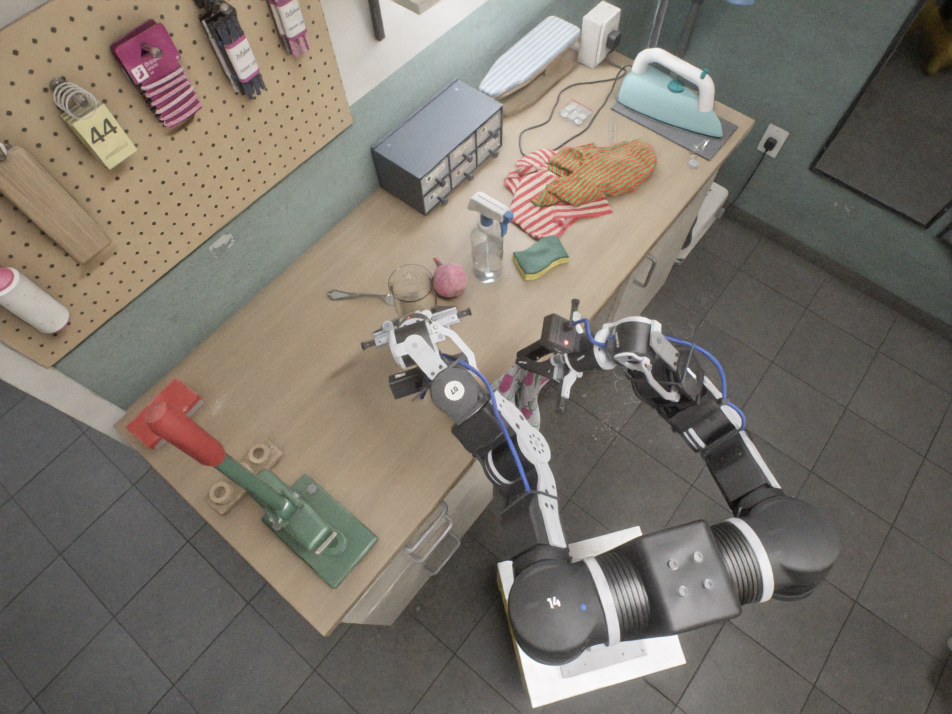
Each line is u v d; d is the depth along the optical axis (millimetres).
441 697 1652
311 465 1050
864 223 2031
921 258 1984
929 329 2166
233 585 1785
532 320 1180
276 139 995
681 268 2296
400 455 1058
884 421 2012
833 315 2200
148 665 1686
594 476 1932
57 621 1738
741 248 2338
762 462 774
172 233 935
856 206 2003
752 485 740
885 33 1569
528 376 911
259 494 772
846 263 2201
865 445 1974
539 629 622
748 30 1805
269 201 1091
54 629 1728
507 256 1250
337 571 955
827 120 1851
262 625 1735
